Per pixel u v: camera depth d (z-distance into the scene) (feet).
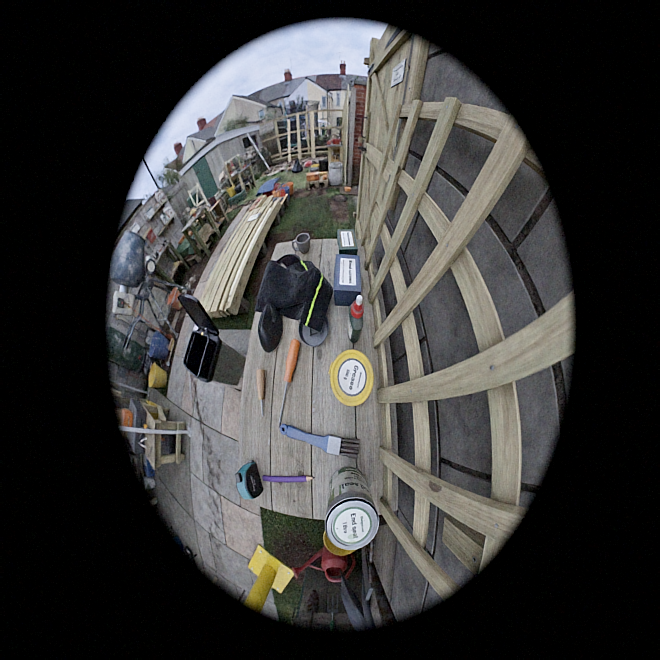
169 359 3.118
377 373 1.170
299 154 13.937
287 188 7.299
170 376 2.931
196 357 1.945
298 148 13.272
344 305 1.402
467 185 0.342
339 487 0.623
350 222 6.376
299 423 0.993
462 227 0.314
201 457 2.175
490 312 0.257
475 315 0.318
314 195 7.868
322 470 0.855
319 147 14.134
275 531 1.789
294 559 1.443
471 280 0.330
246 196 8.867
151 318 2.908
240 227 5.077
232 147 7.043
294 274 1.331
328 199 7.541
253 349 1.208
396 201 1.168
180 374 3.082
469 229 0.285
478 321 0.305
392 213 1.333
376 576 0.368
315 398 1.078
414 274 1.011
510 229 0.192
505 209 0.190
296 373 1.149
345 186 8.416
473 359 0.295
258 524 1.782
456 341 0.567
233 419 2.918
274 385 1.096
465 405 0.456
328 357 1.214
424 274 0.564
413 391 0.612
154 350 2.399
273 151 14.460
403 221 0.719
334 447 0.895
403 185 0.716
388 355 1.233
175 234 4.161
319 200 7.487
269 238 5.908
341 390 0.890
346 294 1.255
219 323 4.043
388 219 1.491
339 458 0.899
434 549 0.283
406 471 0.536
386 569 0.514
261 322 1.096
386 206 0.969
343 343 1.267
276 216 5.923
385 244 1.085
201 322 2.040
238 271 3.770
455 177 0.399
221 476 2.140
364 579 0.528
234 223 7.047
